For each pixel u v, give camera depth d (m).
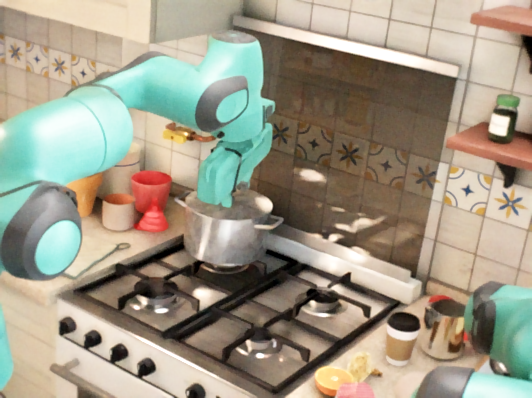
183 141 2.263
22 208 0.977
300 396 1.620
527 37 1.618
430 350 1.772
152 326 1.809
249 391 1.644
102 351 1.878
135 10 1.896
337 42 1.941
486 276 1.943
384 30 1.916
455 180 1.919
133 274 1.968
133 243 2.155
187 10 1.965
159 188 2.283
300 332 1.856
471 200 1.910
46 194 0.995
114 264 2.051
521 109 1.783
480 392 0.720
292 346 1.741
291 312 1.869
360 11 1.938
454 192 1.929
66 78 2.583
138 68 1.303
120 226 2.200
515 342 0.774
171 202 2.411
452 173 1.918
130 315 1.844
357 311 1.960
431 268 2.022
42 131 1.019
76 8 2.003
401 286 1.999
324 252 2.114
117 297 1.929
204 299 1.953
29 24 2.612
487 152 1.670
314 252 2.122
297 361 1.752
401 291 2.003
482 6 1.772
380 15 1.911
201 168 1.386
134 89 1.296
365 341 1.819
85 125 1.058
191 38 2.252
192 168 2.384
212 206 2.008
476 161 1.876
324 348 1.805
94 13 1.973
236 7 2.104
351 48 1.924
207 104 1.259
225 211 1.993
